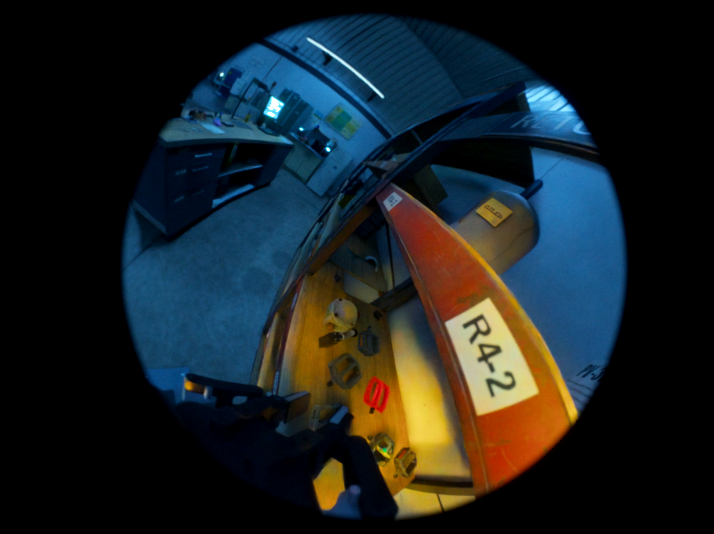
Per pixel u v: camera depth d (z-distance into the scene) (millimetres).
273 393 211
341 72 1607
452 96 2056
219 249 944
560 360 151
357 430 243
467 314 71
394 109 2479
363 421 273
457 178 875
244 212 1393
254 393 59
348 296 591
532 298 301
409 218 168
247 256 1194
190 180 445
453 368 59
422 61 1369
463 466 140
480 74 1015
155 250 363
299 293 415
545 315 245
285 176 2749
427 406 365
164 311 340
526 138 71
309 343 340
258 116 1945
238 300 916
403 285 705
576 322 153
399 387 485
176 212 446
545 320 239
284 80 1437
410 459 210
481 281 74
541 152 363
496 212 155
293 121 2126
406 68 1577
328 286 536
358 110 2443
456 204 773
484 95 208
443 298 89
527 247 144
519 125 78
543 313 253
